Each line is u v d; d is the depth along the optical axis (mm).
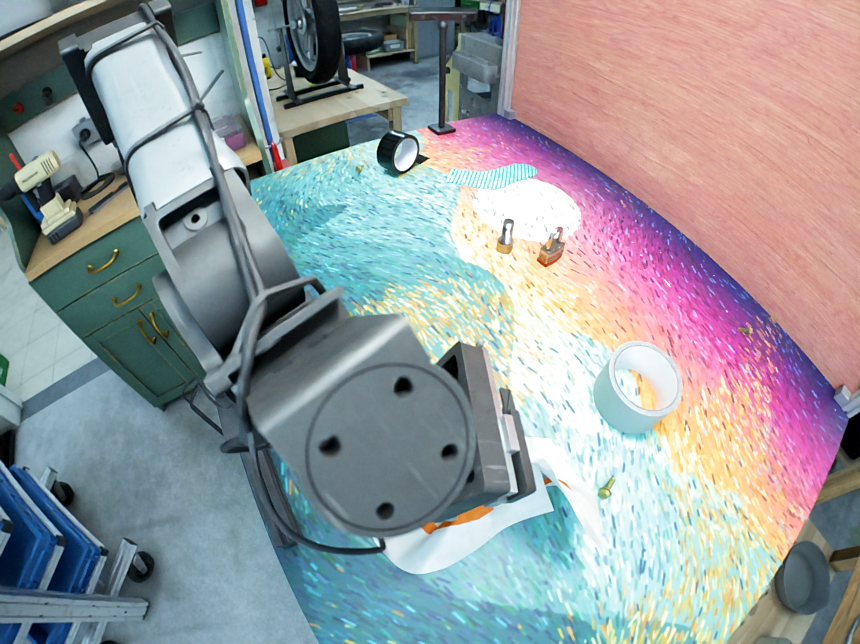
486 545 377
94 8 476
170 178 143
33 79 566
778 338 544
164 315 1052
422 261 657
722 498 381
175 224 147
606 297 607
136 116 146
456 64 1234
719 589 304
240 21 758
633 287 622
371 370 108
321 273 642
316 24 1112
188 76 156
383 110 1533
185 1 716
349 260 661
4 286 1865
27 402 1271
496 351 542
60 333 1572
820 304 463
